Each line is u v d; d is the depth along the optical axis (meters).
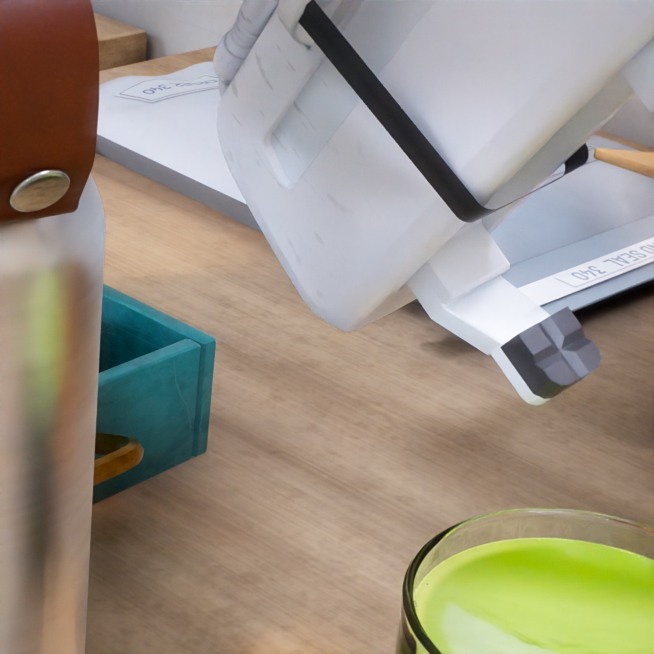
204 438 0.601
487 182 0.366
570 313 0.404
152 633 0.505
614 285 0.740
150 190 0.836
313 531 0.566
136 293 0.724
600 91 0.366
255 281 0.748
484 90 0.351
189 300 0.723
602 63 0.321
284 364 0.677
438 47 0.357
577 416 0.660
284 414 0.638
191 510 0.570
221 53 0.451
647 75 0.322
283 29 0.401
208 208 0.822
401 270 0.409
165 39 1.242
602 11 0.313
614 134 1.009
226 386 0.654
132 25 1.261
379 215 0.403
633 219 0.817
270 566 0.544
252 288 0.741
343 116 0.402
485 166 0.363
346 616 0.523
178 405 0.581
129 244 0.772
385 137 0.387
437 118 0.368
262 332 0.701
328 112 0.406
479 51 0.347
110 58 1.213
